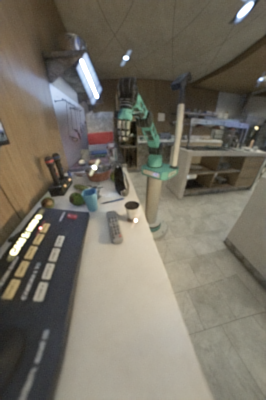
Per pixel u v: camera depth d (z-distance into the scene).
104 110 3.114
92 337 0.192
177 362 0.160
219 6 1.072
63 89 1.083
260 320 0.703
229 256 1.163
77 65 0.850
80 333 0.197
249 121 2.894
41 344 0.165
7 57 0.436
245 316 0.724
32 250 0.306
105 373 0.155
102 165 0.973
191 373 0.152
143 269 0.314
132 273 0.307
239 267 1.041
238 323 0.698
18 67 0.489
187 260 1.192
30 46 0.580
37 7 0.700
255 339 0.641
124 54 1.692
